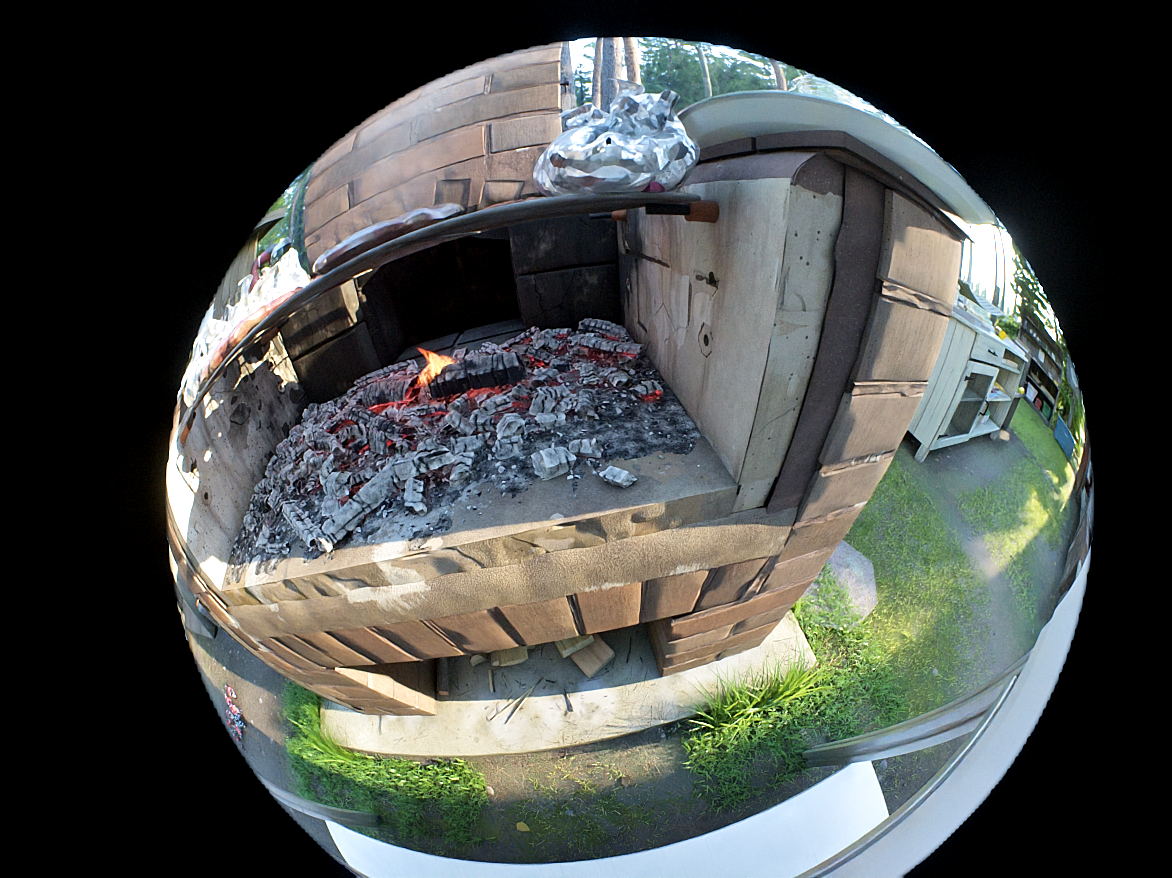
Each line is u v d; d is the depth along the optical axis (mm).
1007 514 1054
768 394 229
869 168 92
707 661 730
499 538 269
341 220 305
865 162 88
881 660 737
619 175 135
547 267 495
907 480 1258
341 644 323
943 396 1088
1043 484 1186
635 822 543
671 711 686
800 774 582
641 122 119
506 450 329
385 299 538
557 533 283
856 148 76
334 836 201
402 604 288
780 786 570
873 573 950
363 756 571
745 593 465
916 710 616
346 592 268
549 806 567
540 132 329
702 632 550
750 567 405
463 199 393
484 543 268
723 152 175
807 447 279
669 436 350
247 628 251
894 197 108
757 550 376
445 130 256
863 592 908
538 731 655
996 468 1316
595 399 405
